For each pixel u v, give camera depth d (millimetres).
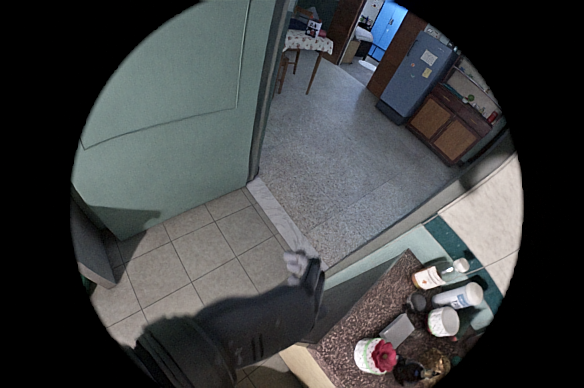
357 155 2276
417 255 643
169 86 661
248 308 117
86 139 565
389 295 540
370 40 4453
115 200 858
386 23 4644
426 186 2366
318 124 2405
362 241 1618
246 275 1216
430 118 2772
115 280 967
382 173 2225
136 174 844
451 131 2621
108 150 669
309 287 145
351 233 1631
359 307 498
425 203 565
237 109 957
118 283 968
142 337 85
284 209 1572
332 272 1110
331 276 1125
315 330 578
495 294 465
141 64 533
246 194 1544
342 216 1704
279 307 126
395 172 2318
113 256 1032
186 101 753
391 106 2994
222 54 695
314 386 682
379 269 719
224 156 1159
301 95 2712
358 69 4299
